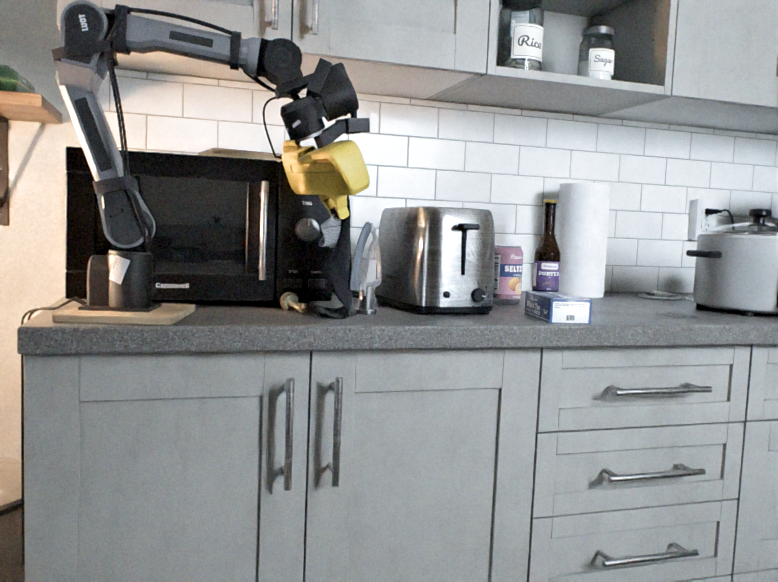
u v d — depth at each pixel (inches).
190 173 44.99
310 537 42.63
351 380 42.47
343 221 44.25
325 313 43.60
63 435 37.89
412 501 44.78
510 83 58.07
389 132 65.77
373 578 44.47
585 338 45.51
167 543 40.41
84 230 43.44
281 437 41.51
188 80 60.05
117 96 37.70
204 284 45.90
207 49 39.44
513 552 47.01
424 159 67.05
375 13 52.23
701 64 61.21
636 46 63.70
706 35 61.08
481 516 46.38
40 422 37.49
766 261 53.90
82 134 38.59
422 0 53.21
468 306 47.77
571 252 66.17
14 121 56.72
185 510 40.54
